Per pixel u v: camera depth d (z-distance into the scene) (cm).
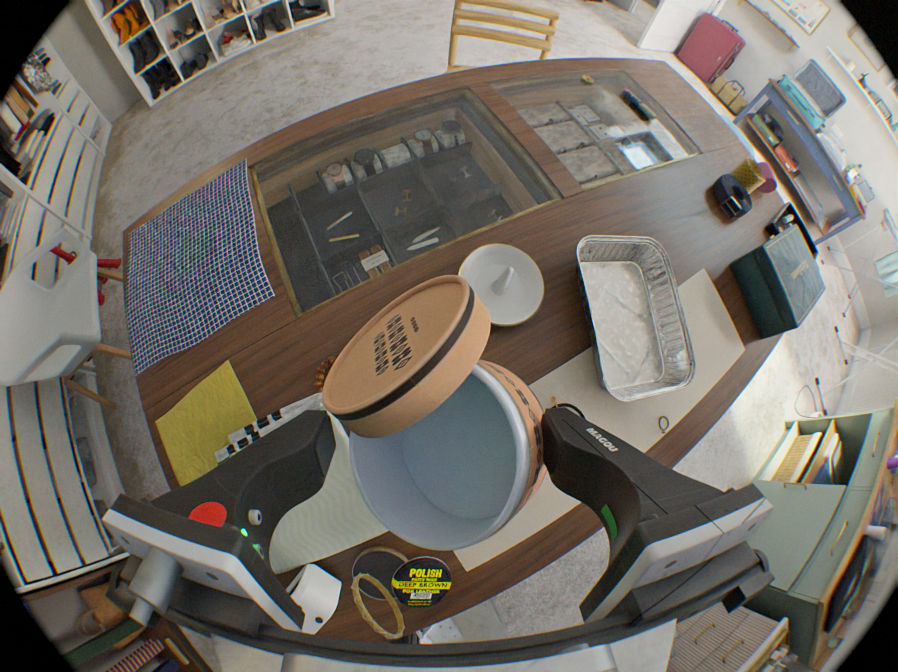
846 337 166.2
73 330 71.7
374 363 12.9
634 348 42.2
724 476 127.9
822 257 183.4
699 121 59.5
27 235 64.3
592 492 9.6
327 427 11.1
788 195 194.7
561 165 48.8
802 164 182.9
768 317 42.3
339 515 32.3
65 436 73.8
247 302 39.2
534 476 10.7
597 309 43.1
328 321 39.7
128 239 39.5
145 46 118.3
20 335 51.9
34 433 54.1
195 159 145.0
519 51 188.2
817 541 55.0
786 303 37.6
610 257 44.3
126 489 99.9
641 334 42.8
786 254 39.8
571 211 46.6
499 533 35.3
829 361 155.5
